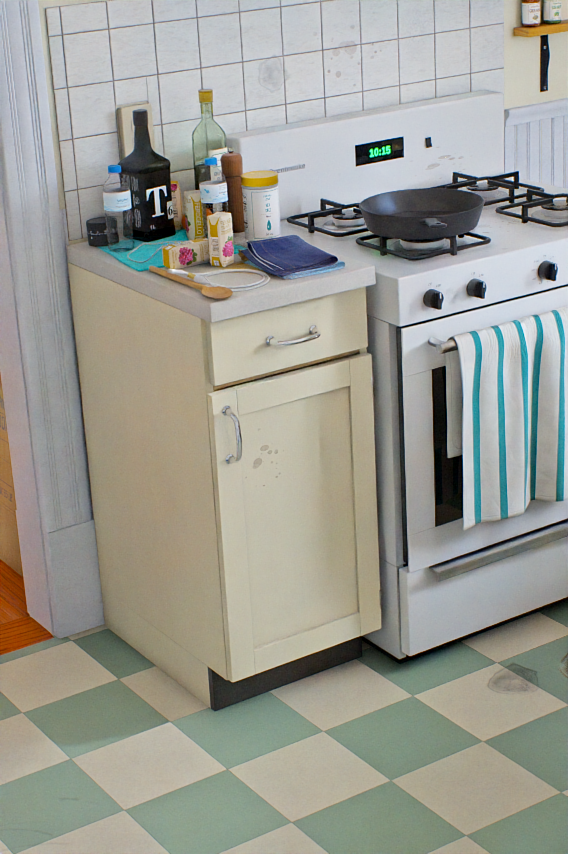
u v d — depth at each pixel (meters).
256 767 3.279
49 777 3.286
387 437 3.429
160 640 3.638
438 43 3.996
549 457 3.515
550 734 3.337
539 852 2.971
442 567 3.514
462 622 3.622
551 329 3.420
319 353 3.288
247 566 3.332
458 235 3.535
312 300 3.244
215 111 3.708
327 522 3.426
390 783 3.201
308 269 3.237
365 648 3.712
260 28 3.715
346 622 3.518
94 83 3.532
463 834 3.034
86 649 3.778
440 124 3.939
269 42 3.737
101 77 3.534
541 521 3.659
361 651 3.672
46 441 3.678
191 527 3.377
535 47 4.171
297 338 3.201
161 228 3.543
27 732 3.451
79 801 3.201
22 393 3.652
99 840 3.076
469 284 3.359
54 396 3.662
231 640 3.360
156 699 3.549
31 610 3.925
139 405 3.447
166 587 3.547
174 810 3.154
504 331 3.359
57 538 3.755
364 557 3.497
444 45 4.007
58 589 3.793
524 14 4.086
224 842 3.049
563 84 4.254
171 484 3.408
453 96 4.005
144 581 3.635
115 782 3.256
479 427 3.393
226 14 3.660
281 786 3.211
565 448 3.517
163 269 3.337
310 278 3.217
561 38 4.210
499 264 3.399
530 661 3.619
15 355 3.634
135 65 3.570
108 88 3.550
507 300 3.465
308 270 3.237
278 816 3.118
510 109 4.166
